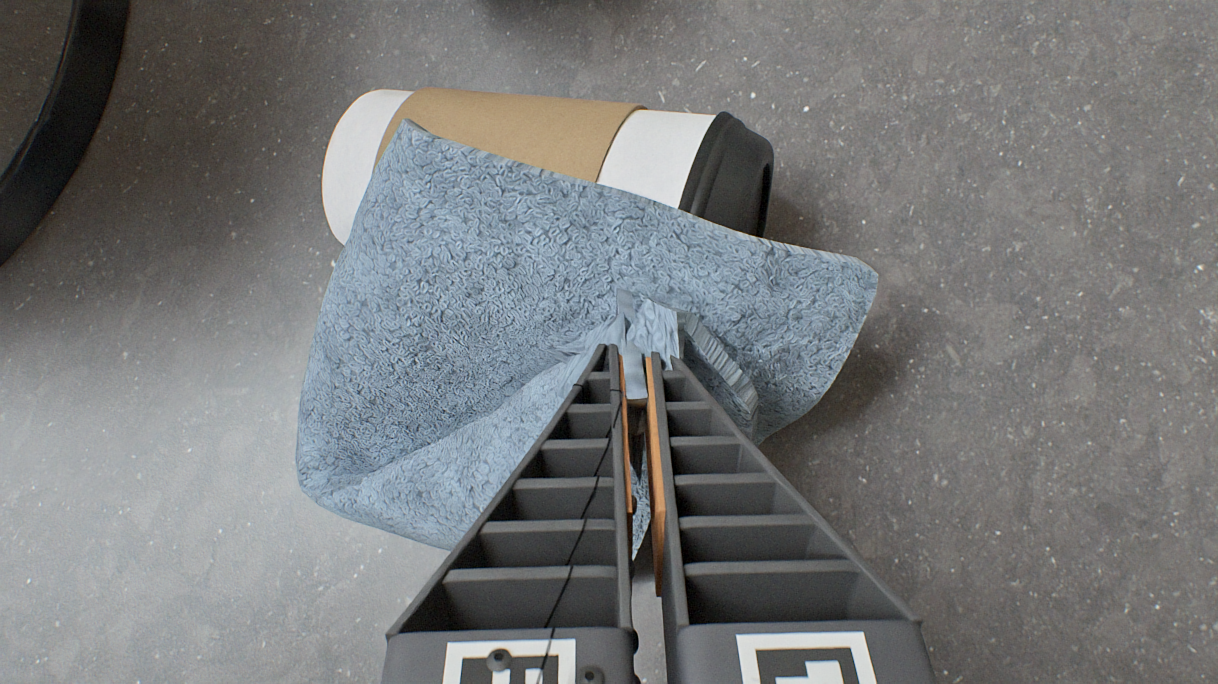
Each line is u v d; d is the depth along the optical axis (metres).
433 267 0.204
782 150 0.268
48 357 0.282
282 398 0.273
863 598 0.145
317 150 0.283
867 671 0.129
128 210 0.287
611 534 0.151
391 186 0.201
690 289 0.199
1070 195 0.257
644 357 0.187
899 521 0.250
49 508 0.276
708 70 0.274
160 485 0.273
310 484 0.236
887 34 0.269
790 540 0.154
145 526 0.272
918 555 0.248
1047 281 0.255
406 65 0.284
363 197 0.209
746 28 0.274
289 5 0.291
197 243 0.283
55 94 0.279
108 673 0.267
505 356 0.220
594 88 0.276
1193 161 0.255
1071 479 0.247
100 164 0.290
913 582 0.247
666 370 0.182
